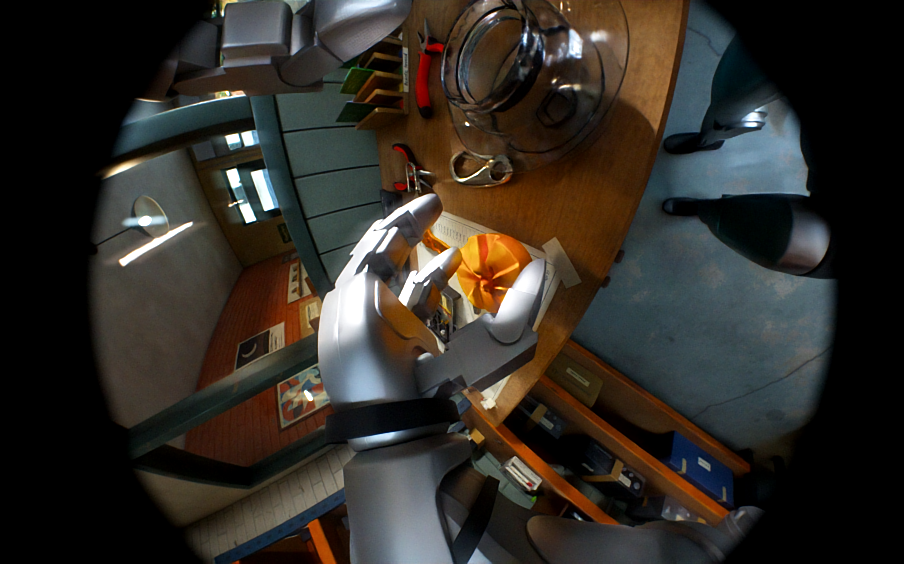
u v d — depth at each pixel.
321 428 0.792
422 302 0.140
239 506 0.384
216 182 1.584
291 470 0.629
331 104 0.257
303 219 0.337
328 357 0.060
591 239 0.131
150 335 0.508
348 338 0.062
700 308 0.476
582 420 0.658
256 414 0.832
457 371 0.070
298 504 0.520
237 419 0.755
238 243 2.237
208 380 0.879
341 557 0.264
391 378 0.060
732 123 0.123
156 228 0.488
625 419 0.778
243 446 0.643
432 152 0.230
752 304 0.304
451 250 0.170
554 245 0.160
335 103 0.260
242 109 0.154
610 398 0.833
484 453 0.886
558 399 0.737
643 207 0.552
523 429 0.855
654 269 0.598
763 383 0.268
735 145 0.220
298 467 0.661
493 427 0.628
